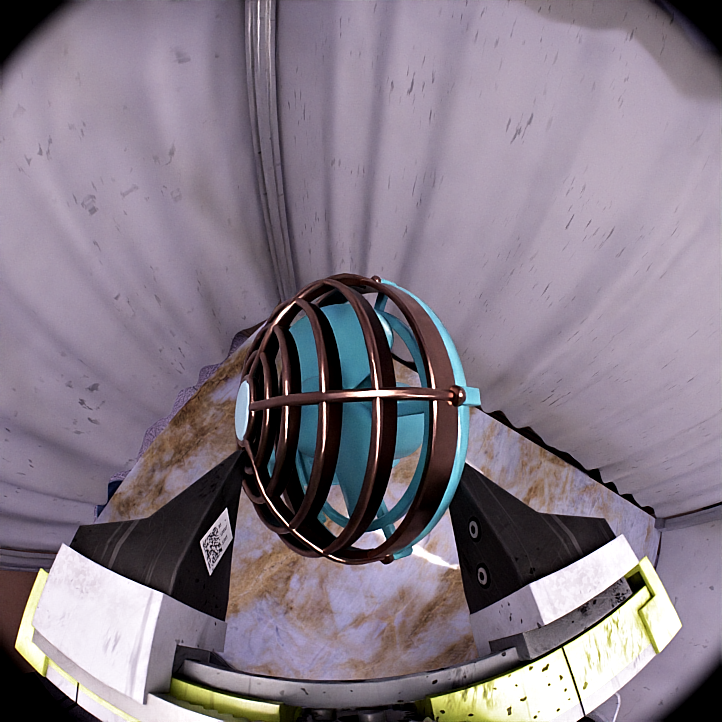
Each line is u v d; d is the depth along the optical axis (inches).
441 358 3.20
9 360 4.83
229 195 13.23
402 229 14.41
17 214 3.16
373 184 12.55
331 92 8.91
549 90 4.92
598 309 9.55
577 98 4.43
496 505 2.53
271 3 4.36
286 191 15.85
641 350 9.43
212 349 19.29
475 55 5.12
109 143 5.32
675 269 5.81
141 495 14.07
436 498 2.87
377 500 2.67
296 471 6.44
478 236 11.84
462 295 15.04
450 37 5.00
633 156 4.60
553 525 2.05
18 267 4.14
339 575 13.56
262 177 13.71
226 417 18.56
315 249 19.12
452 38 5.00
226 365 20.92
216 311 18.68
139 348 13.60
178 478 15.46
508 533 2.08
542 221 9.00
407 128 9.42
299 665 9.33
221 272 16.97
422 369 3.79
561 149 6.37
